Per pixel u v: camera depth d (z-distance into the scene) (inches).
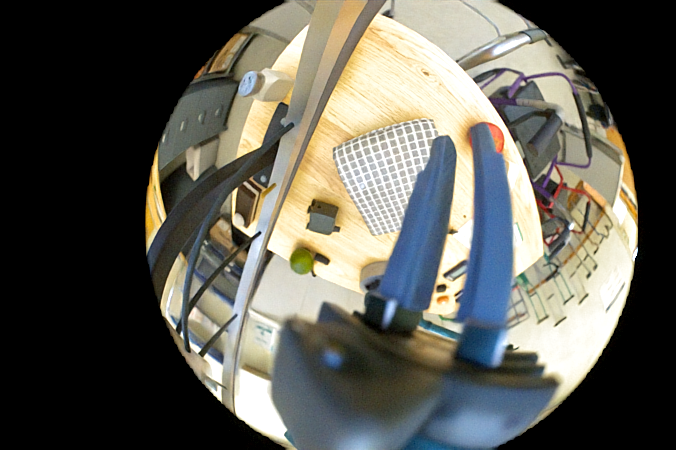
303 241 14.52
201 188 2.68
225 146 27.97
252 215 11.23
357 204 9.20
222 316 27.65
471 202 12.25
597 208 27.38
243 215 10.15
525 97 11.06
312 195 11.37
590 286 21.83
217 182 3.54
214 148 24.65
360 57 5.35
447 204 2.73
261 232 8.27
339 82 6.40
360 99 7.31
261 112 6.45
